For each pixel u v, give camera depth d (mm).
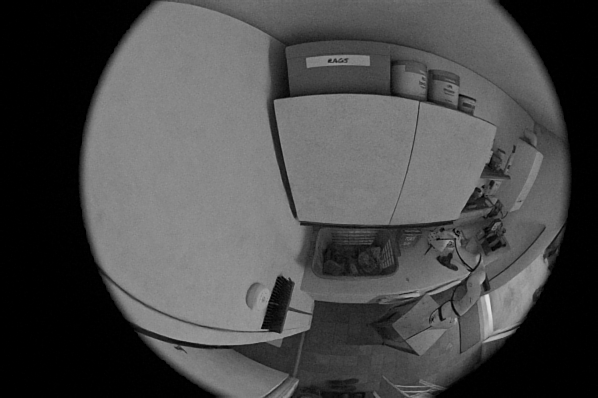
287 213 703
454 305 284
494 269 633
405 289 738
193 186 201
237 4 110
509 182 574
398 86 441
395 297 869
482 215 969
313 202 665
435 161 461
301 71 401
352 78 399
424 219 645
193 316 99
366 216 674
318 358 641
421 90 404
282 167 639
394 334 678
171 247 127
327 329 1003
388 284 809
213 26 124
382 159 498
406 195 572
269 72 429
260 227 452
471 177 458
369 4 175
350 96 395
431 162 467
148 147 95
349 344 799
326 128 465
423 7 113
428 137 418
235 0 92
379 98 383
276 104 435
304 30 361
